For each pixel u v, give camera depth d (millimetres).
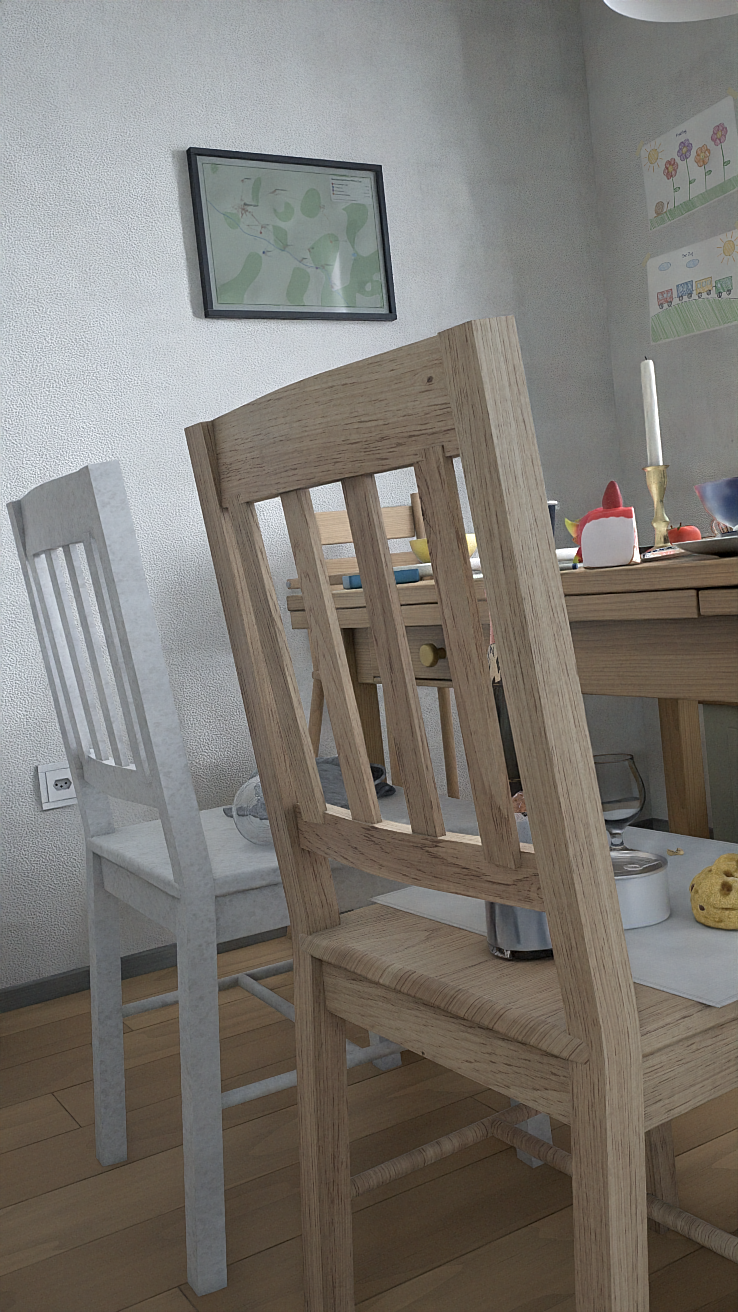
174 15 2491
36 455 2351
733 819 2407
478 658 785
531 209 2969
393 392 793
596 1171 781
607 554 1360
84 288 2397
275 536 2616
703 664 1269
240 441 977
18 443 2333
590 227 3066
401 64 2774
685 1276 1262
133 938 2457
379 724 1933
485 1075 896
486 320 717
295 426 885
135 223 2451
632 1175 784
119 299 2434
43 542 1437
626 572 1266
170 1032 2121
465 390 730
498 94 2916
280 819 1074
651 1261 1295
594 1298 787
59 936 2379
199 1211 1315
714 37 2696
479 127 2887
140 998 2316
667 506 3000
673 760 2297
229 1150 1653
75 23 2385
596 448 3080
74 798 2385
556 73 3007
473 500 748
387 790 1711
